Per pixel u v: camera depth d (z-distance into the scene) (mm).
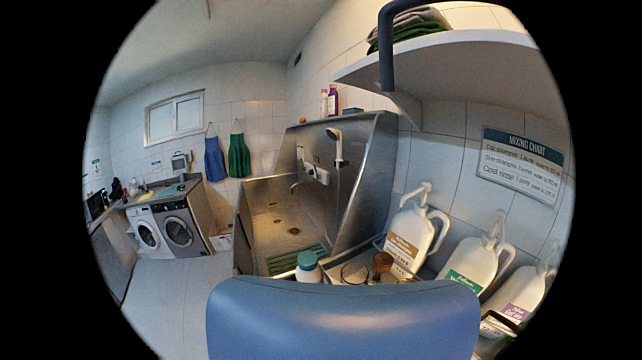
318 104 1009
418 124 378
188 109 1195
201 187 1427
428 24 110
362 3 370
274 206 1599
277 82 1689
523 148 105
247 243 824
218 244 1315
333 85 699
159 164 1030
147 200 663
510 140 140
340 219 941
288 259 940
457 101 261
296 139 1518
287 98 1753
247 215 1172
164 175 1121
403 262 368
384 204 557
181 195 929
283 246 1072
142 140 741
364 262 487
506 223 164
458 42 64
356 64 222
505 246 121
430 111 358
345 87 707
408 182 490
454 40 66
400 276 378
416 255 325
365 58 199
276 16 638
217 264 1150
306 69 1111
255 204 1473
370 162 448
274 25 765
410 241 348
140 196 684
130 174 645
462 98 226
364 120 613
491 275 121
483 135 215
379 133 436
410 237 349
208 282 876
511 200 155
